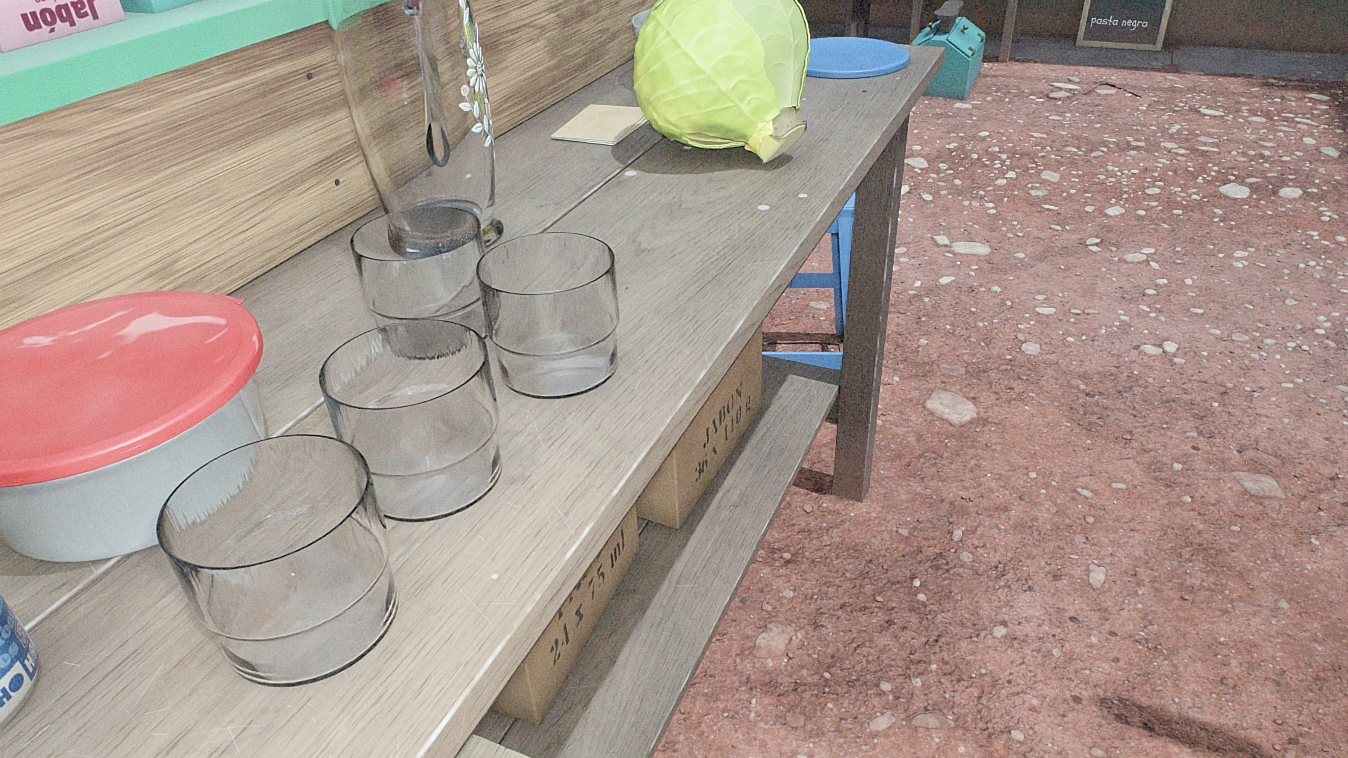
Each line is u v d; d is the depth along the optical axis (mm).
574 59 1087
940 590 1417
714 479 1291
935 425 1766
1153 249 2341
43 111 545
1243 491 1574
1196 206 2554
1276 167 2770
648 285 686
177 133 631
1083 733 1201
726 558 1162
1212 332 2001
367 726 375
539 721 966
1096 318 2080
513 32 964
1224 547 1469
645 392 568
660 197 826
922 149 3010
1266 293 2135
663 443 542
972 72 3464
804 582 1443
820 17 4494
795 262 734
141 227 620
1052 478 1627
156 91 610
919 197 2682
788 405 1433
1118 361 1928
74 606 437
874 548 1500
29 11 577
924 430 1754
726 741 1214
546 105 1051
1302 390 1815
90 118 573
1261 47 3813
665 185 849
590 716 975
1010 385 1868
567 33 1061
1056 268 2285
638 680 1011
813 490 1624
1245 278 2202
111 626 426
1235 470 1619
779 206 798
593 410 554
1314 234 2375
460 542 463
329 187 770
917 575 1446
